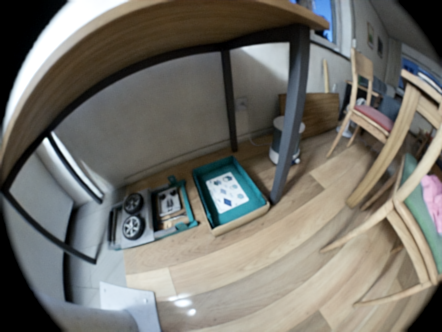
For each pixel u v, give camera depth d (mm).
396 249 269
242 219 557
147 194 666
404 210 129
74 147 463
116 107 523
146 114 648
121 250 500
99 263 406
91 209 680
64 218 439
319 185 730
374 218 227
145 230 554
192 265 487
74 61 58
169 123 754
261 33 276
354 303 224
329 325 197
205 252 530
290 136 383
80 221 586
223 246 548
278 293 375
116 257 464
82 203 690
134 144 718
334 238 494
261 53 667
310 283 377
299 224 584
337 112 1119
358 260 374
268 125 1104
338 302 268
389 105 799
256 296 379
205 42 422
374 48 788
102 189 754
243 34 331
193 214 673
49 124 215
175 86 627
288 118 358
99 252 457
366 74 467
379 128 414
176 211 682
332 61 854
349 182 711
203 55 568
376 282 243
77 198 637
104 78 341
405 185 132
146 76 512
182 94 676
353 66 398
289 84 295
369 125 483
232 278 444
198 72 627
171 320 285
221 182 723
